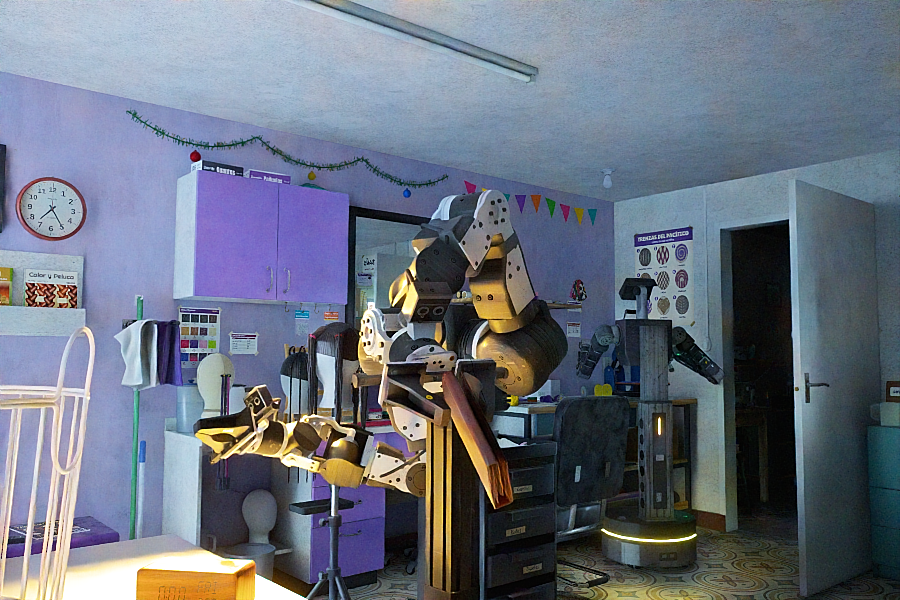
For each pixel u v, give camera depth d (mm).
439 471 1171
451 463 1151
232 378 3292
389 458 1267
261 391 1264
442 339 913
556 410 3159
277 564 3829
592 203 5740
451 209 998
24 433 3221
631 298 4534
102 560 1352
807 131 4031
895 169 4358
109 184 3498
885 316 4358
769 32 2806
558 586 3829
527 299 1046
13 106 3261
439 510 1166
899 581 3946
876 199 4429
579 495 3228
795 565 4241
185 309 3692
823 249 3965
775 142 4241
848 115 3761
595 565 4217
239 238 3606
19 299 3224
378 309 871
